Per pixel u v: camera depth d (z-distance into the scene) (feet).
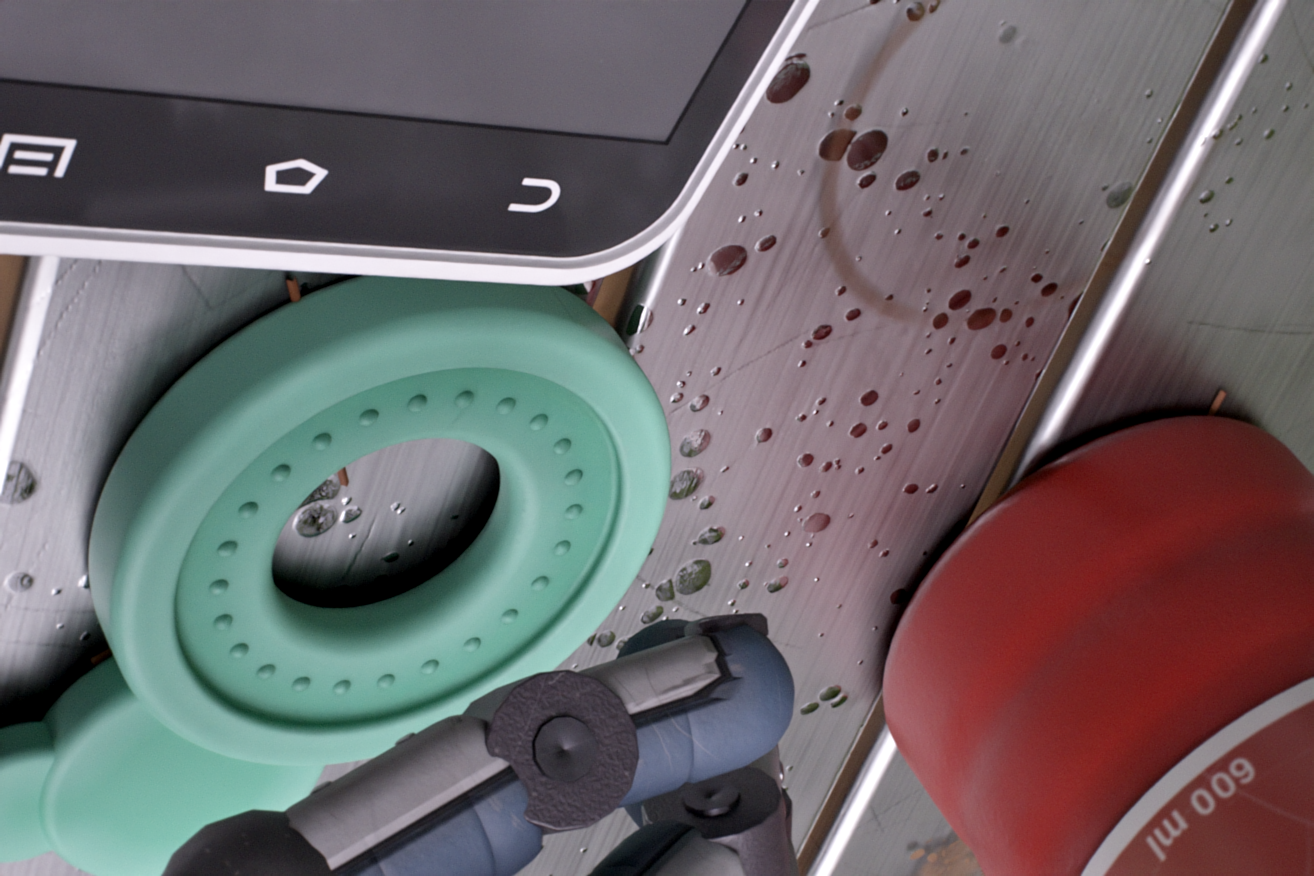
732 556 1.199
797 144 1.052
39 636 1.048
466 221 0.782
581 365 1.022
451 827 0.773
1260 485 1.229
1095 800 1.162
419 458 1.074
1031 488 1.235
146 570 0.994
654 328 1.084
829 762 1.337
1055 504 1.225
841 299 1.121
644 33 0.754
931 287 1.140
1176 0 1.092
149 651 1.022
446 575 1.103
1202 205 1.182
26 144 0.697
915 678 1.258
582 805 0.789
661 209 0.810
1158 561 1.194
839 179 1.075
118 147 0.710
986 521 1.239
